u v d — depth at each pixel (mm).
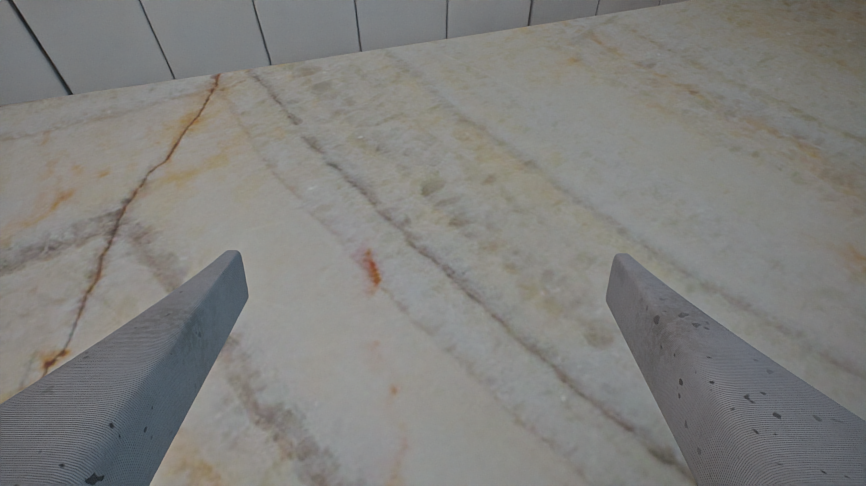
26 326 340
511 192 404
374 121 456
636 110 460
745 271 358
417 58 511
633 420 298
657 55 508
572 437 293
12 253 375
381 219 390
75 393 85
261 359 324
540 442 292
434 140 440
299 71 500
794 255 365
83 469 74
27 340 334
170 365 96
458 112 462
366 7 594
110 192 409
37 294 354
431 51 517
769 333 330
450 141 439
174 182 415
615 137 439
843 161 419
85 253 374
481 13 637
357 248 374
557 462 285
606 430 295
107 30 541
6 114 467
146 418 88
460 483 280
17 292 355
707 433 87
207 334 112
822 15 544
